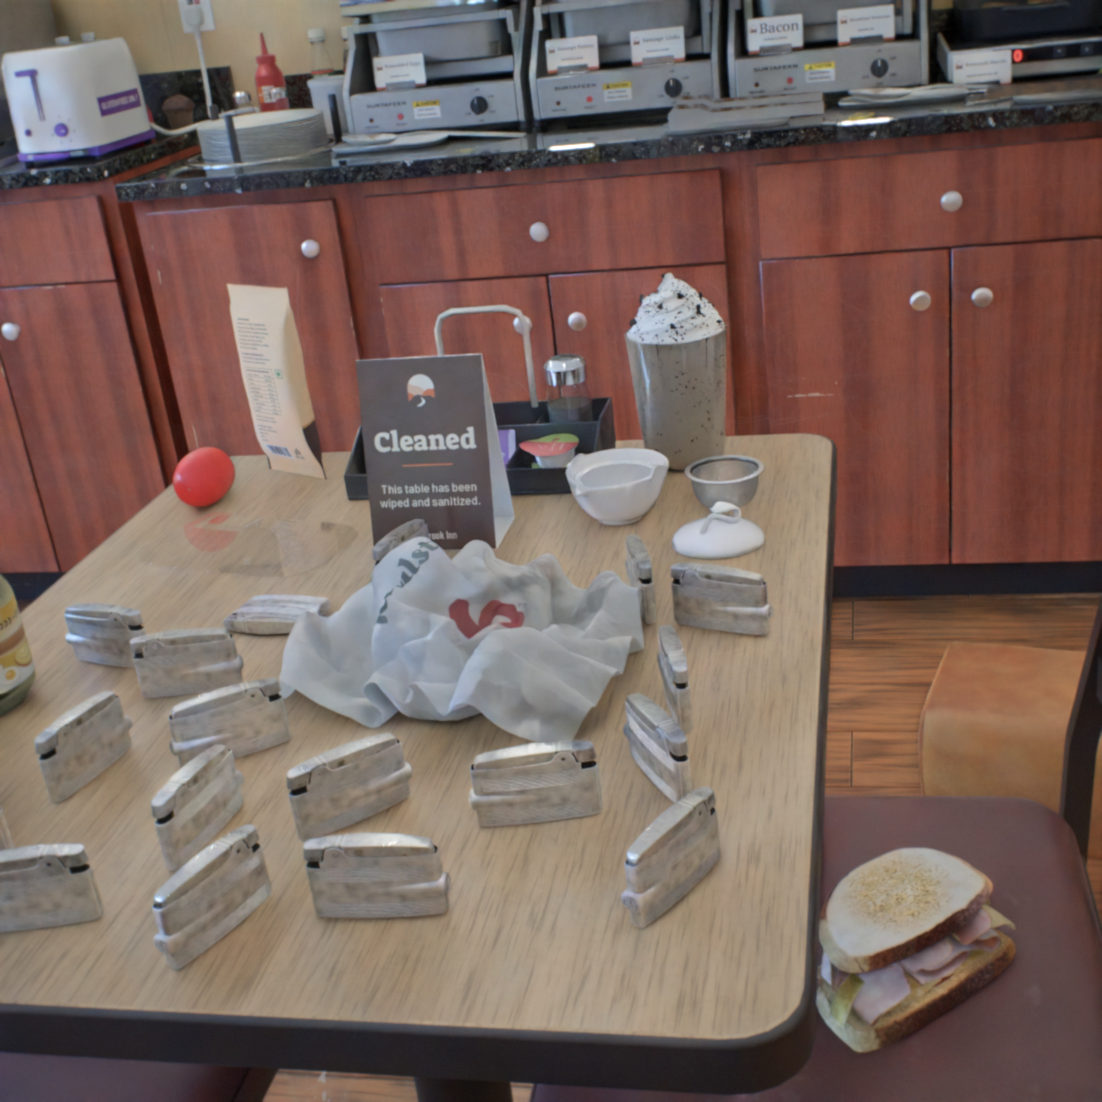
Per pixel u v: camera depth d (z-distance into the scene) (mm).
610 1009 618
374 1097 1594
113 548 1190
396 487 1106
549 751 736
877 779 2062
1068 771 1138
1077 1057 902
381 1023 625
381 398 1094
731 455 1149
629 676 890
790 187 2244
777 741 802
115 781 841
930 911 949
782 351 2355
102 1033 656
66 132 2491
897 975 947
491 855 731
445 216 2366
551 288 2383
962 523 2420
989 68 2308
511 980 642
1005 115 2116
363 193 2396
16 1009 662
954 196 2179
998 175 2179
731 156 2260
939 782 1593
